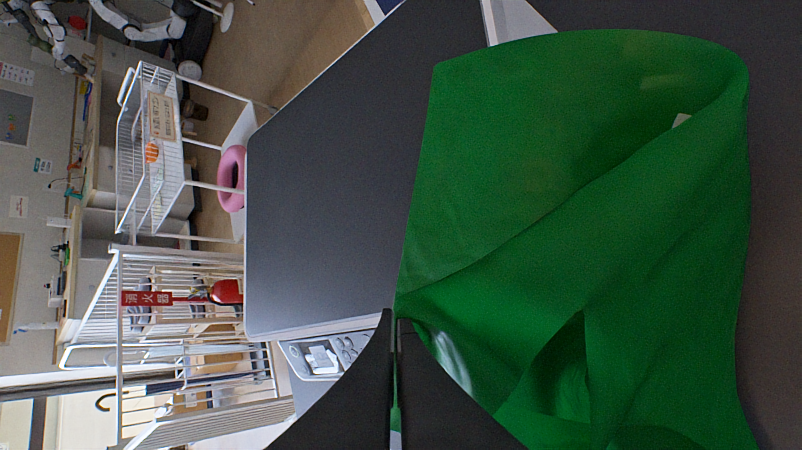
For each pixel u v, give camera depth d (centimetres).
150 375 323.2
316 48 250.4
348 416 9.2
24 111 355.6
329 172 39.9
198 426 164.5
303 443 8.3
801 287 28.1
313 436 8.5
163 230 351.1
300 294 40.9
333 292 37.0
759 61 31.2
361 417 9.2
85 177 329.2
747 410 29.2
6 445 257.1
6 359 260.9
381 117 35.3
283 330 42.5
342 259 36.7
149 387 206.8
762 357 29.0
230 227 308.2
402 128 33.2
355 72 38.9
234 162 255.2
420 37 33.1
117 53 385.5
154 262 313.6
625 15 38.7
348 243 36.4
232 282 218.5
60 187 339.7
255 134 53.1
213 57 384.9
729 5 33.0
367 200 35.3
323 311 37.8
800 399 27.4
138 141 409.1
